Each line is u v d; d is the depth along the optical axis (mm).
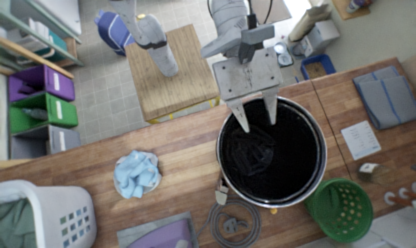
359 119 662
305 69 1570
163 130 674
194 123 676
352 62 1376
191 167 644
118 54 1691
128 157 629
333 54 1543
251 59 303
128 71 1720
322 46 1530
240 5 291
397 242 469
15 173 654
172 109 822
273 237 590
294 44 1733
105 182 640
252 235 593
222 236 595
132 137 671
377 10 1080
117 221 612
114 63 1742
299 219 599
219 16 300
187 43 889
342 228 530
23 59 1608
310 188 348
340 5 1124
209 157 649
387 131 650
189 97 832
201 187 629
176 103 827
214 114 681
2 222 530
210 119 677
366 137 648
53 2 1460
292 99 685
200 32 1785
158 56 667
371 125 657
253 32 200
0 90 1335
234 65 315
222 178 631
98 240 601
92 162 656
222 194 466
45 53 1487
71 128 1620
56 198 472
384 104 655
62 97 1533
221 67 316
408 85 665
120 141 669
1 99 1326
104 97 1673
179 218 607
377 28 1113
